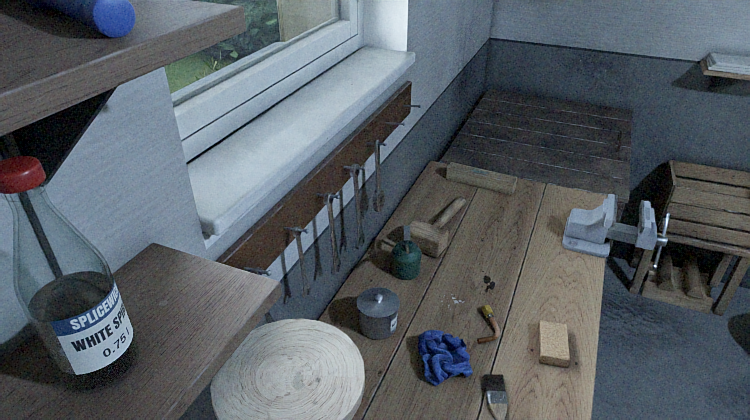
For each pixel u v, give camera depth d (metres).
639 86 2.376
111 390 0.499
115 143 0.603
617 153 2.054
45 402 0.488
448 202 1.724
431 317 1.289
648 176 2.571
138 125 0.629
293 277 1.114
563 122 2.298
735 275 2.368
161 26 0.394
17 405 0.485
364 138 1.270
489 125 2.270
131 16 0.368
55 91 0.308
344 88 1.219
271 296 0.616
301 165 1.036
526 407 1.077
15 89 0.287
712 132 2.355
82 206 0.580
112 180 0.611
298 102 1.147
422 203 1.719
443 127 2.066
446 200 1.734
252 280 0.630
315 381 0.702
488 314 1.276
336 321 1.278
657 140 2.467
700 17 2.149
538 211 1.746
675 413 2.059
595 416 2.047
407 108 1.531
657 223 2.409
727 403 2.097
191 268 0.649
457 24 1.914
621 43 2.314
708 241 2.336
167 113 0.669
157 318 0.578
